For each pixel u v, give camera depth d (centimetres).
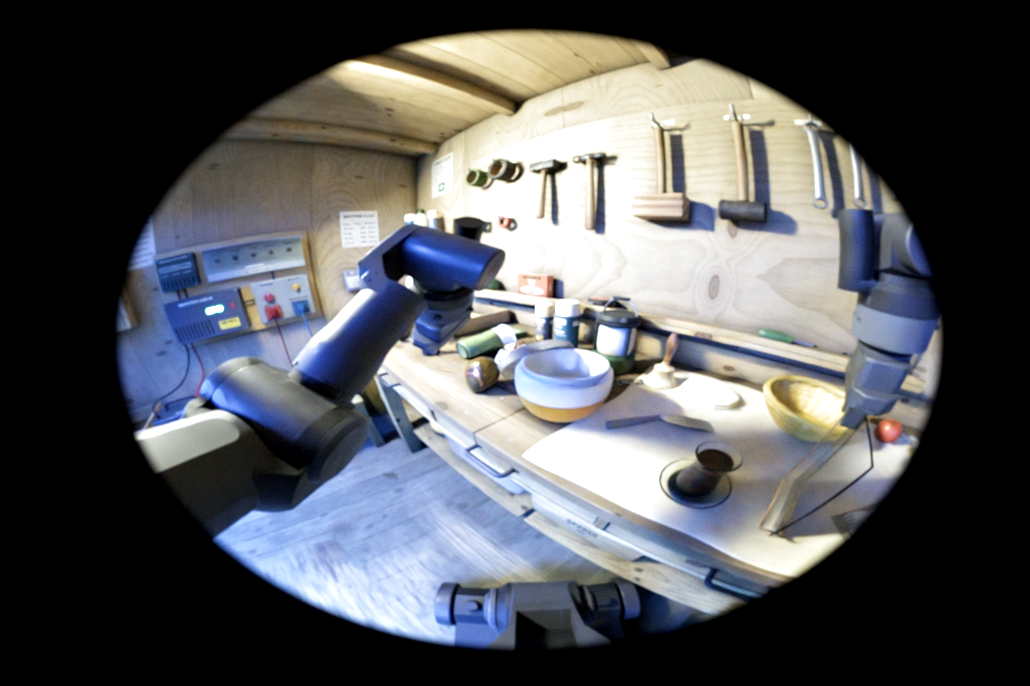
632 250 68.7
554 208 79.4
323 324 129.2
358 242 126.0
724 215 44.4
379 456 125.8
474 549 74.5
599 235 73.5
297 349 122.1
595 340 66.4
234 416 11.6
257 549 49.0
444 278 27.7
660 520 24.2
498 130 79.3
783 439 35.1
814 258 38.4
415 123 80.1
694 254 57.8
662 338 71.9
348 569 54.7
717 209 48.9
